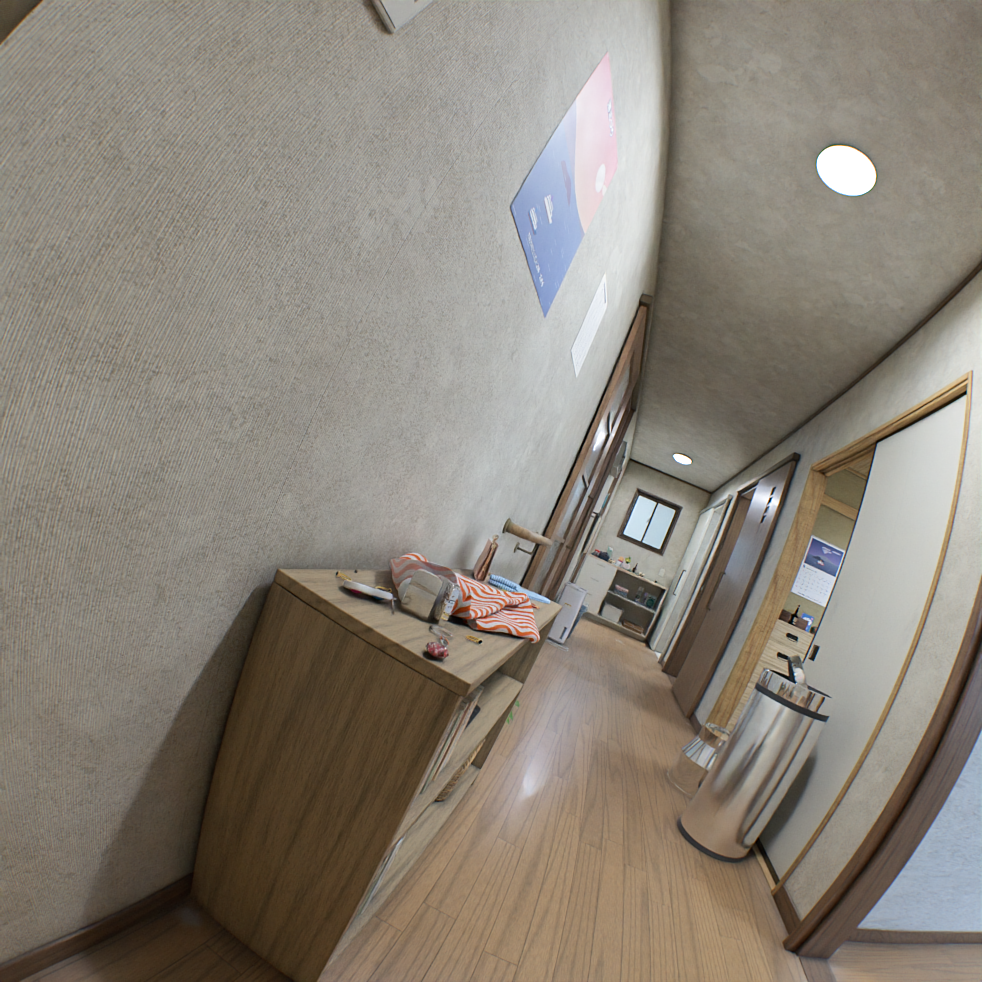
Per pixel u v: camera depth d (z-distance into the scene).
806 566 3.308
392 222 0.429
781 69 0.812
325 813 0.435
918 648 0.986
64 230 0.162
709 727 1.840
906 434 1.517
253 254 0.305
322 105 0.276
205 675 0.437
